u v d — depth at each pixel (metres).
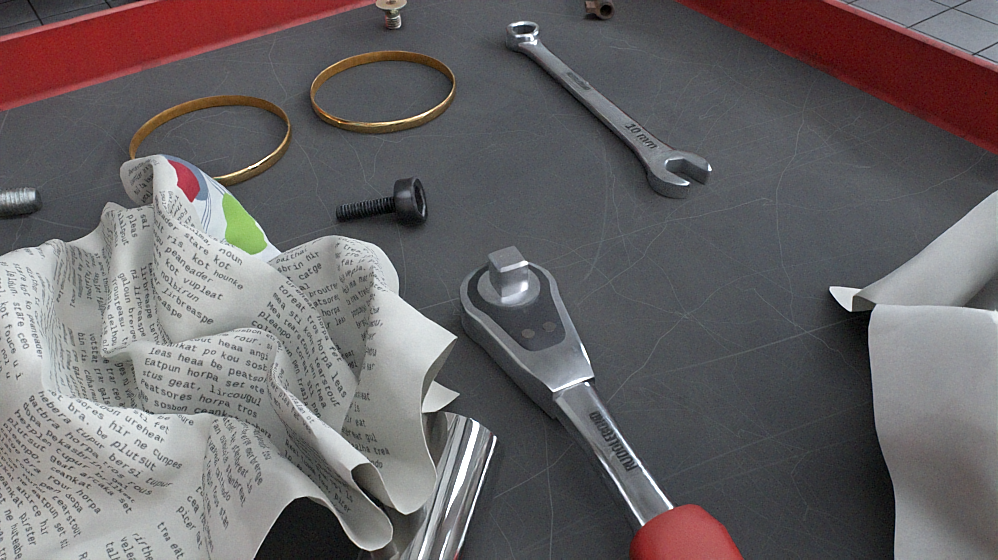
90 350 0.241
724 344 0.244
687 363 0.239
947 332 0.167
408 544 0.169
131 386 0.236
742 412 0.225
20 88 0.360
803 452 0.215
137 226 0.242
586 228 0.287
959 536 0.169
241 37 0.404
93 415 0.192
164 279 0.228
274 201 0.304
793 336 0.246
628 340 0.246
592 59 0.380
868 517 0.200
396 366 0.178
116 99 0.364
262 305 0.234
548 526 0.200
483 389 0.233
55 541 0.200
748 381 0.233
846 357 0.239
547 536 0.198
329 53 0.391
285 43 0.400
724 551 0.172
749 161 0.315
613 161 0.317
